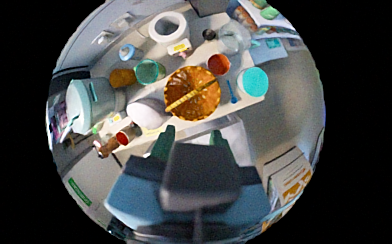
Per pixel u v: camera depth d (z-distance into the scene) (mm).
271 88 1233
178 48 385
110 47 465
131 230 1483
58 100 325
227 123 525
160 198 52
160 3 311
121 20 300
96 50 409
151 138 594
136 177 63
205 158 56
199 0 253
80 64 401
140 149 1737
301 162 966
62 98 362
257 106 1329
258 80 360
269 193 1227
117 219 1338
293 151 1289
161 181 64
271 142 1432
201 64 464
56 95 268
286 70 1111
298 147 1260
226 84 474
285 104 1249
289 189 773
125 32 414
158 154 100
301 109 1204
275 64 1128
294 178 857
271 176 1213
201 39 431
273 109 1302
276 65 1129
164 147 111
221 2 277
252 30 386
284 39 766
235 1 361
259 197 50
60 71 250
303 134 1297
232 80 465
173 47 386
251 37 491
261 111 1338
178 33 324
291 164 1116
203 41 433
